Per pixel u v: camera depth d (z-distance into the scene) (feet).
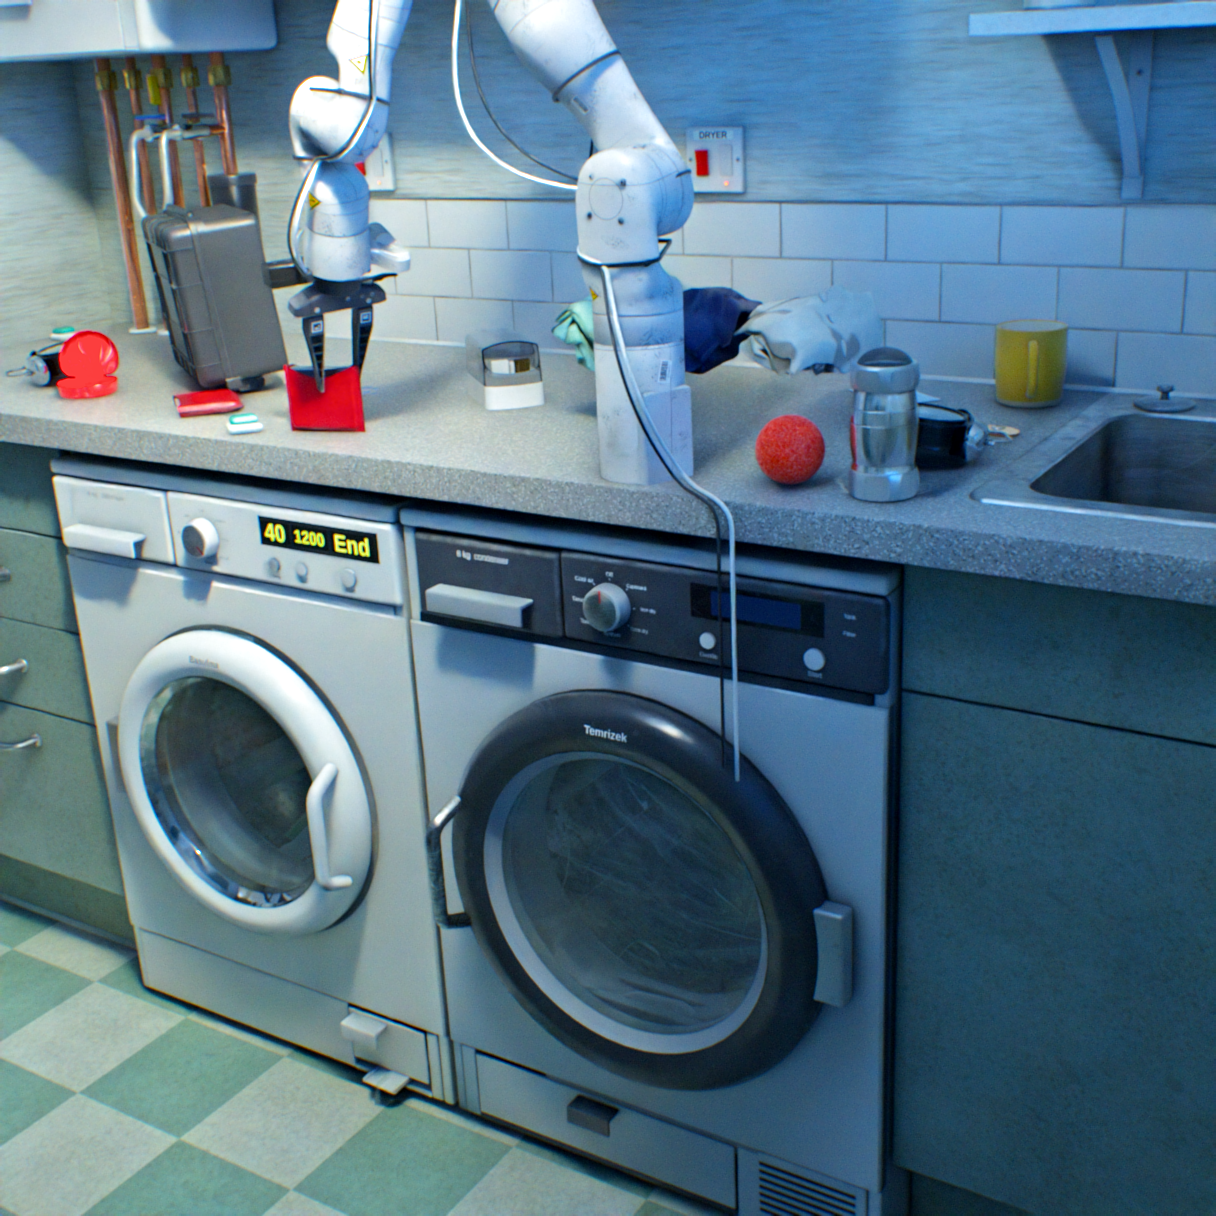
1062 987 4.958
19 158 8.512
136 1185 6.367
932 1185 5.765
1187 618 4.368
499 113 7.308
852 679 4.913
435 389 6.801
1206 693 4.406
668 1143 6.030
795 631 4.968
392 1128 6.637
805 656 4.964
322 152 5.436
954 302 6.386
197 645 6.417
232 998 7.295
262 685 6.252
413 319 7.938
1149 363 6.045
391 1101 6.811
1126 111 5.642
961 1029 5.217
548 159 7.243
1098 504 4.659
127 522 6.583
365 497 5.909
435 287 7.798
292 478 5.911
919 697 4.906
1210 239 5.785
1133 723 4.551
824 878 5.232
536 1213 6.109
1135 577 4.276
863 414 4.742
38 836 7.876
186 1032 7.371
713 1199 5.994
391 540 5.799
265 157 8.165
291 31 7.813
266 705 6.274
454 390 6.762
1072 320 6.152
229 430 6.096
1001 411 5.913
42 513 7.022
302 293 5.708
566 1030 5.925
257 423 6.129
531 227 7.379
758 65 6.548
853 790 5.058
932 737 4.926
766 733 5.172
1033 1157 5.224
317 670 6.257
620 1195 6.184
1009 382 5.928
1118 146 5.882
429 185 7.655
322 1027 6.993
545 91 7.138
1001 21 5.204
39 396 7.055
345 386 5.992
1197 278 5.852
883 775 4.980
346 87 5.151
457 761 5.992
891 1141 5.574
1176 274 5.888
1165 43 5.684
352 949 6.694
